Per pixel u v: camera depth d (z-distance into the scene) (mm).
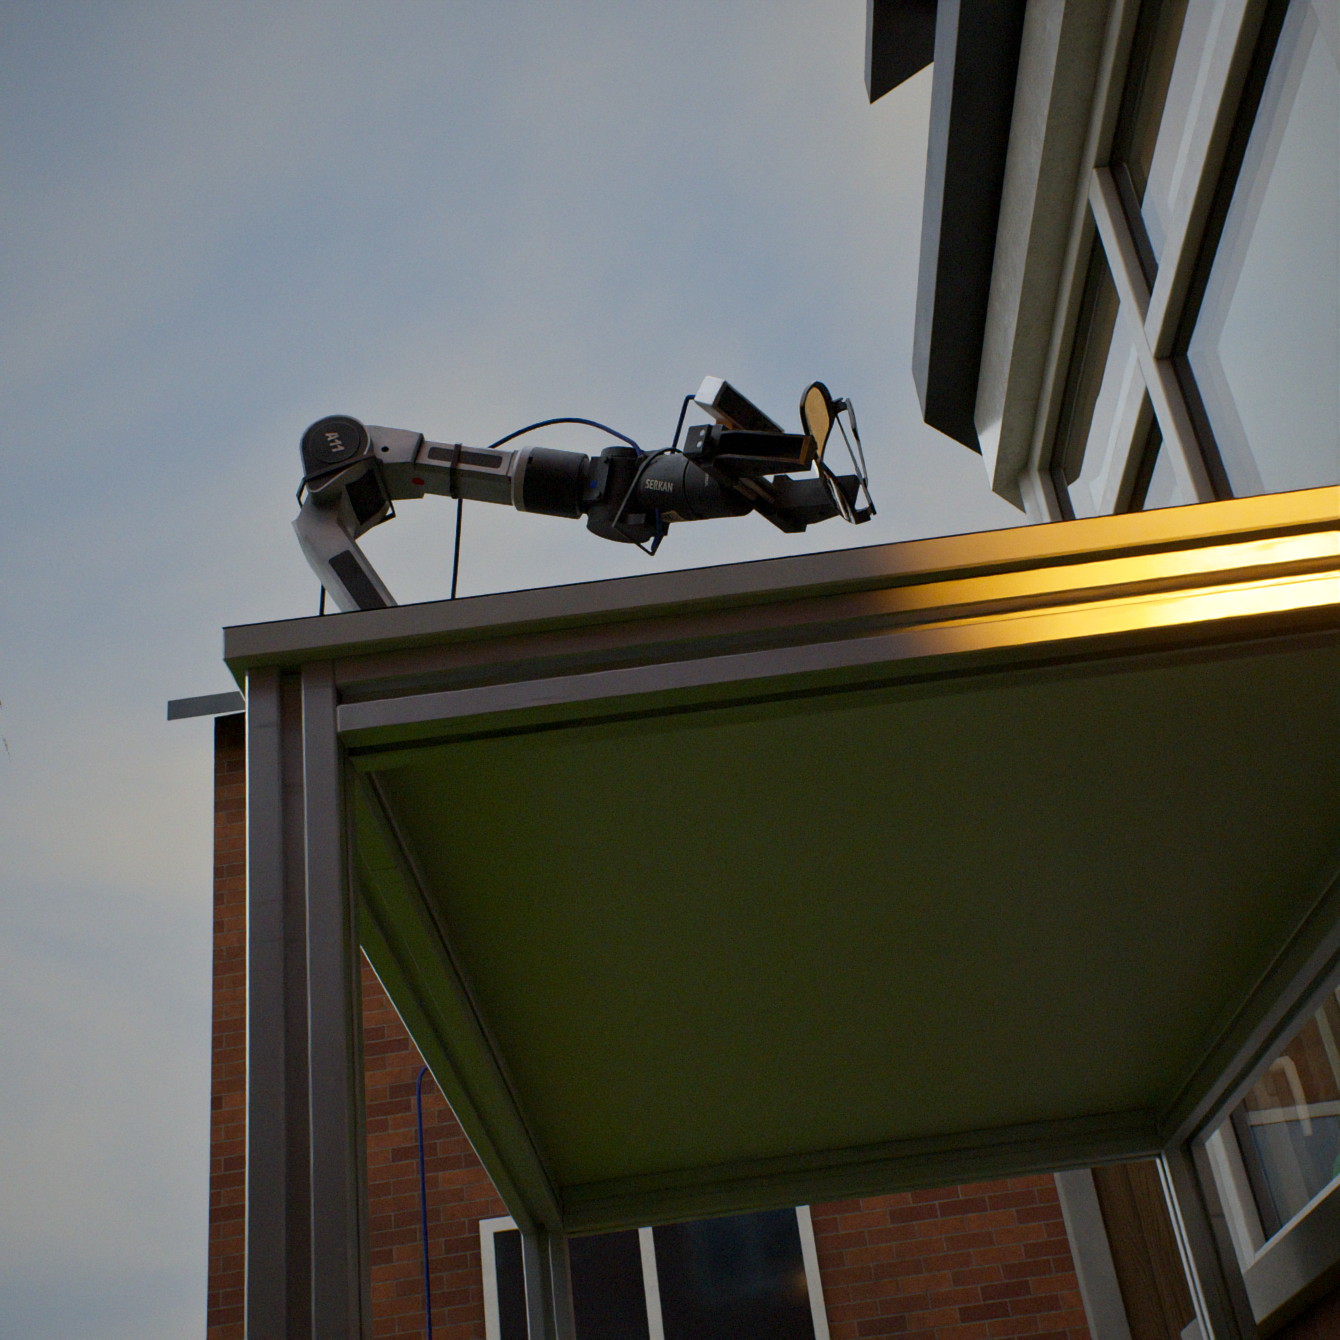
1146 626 954
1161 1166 2050
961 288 3129
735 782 1165
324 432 1529
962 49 2666
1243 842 1369
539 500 1528
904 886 1363
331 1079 852
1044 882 1392
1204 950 1583
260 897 899
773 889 1335
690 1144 1947
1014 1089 1913
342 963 881
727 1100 1815
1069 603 975
